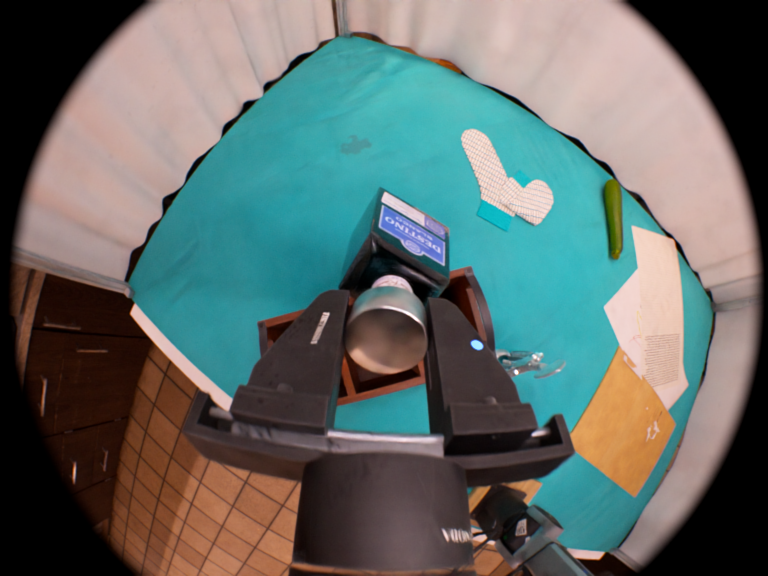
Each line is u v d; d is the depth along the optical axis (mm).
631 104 367
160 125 377
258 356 479
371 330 139
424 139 552
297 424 89
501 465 86
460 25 467
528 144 565
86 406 667
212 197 518
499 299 509
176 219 509
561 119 541
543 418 480
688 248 533
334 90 567
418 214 265
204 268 497
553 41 369
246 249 505
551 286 517
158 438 1077
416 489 67
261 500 1069
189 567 926
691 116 258
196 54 330
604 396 484
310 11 456
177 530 980
